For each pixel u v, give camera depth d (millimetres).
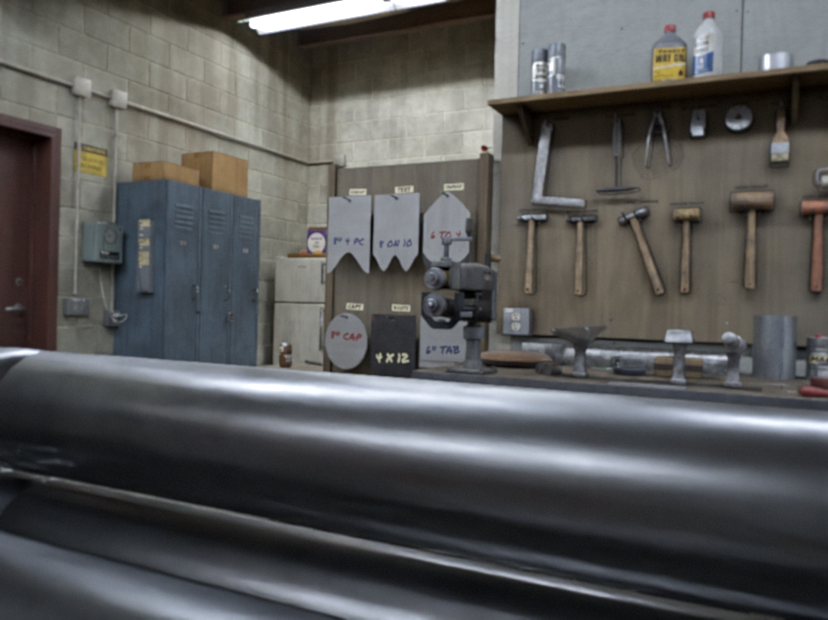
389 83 6234
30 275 4309
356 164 6377
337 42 6219
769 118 2457
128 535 258
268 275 6125
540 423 190
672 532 168
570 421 188
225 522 255
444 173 2962
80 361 280
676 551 168
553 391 206
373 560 224
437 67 6029
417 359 3012
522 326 2789
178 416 239
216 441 230
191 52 5253
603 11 2744
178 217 4563
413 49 6131
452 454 194
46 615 190
